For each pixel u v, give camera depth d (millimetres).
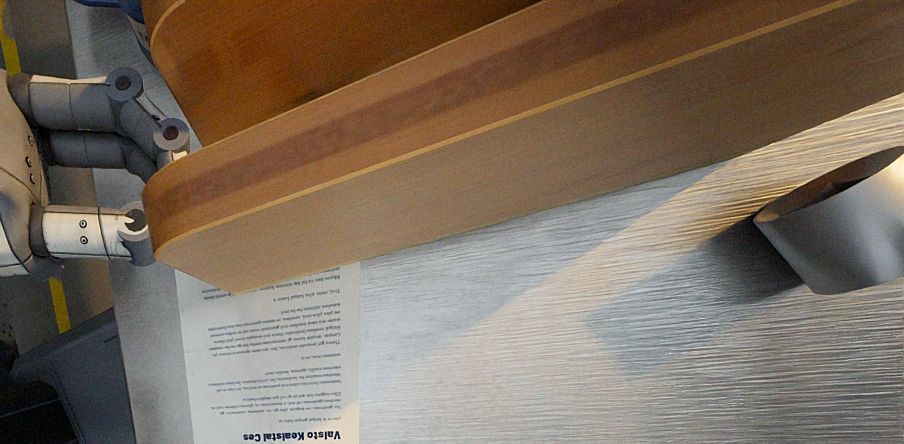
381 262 238
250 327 274
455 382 244
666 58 71
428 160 91
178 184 103
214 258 142
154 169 189
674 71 74
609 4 71
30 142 179
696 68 75
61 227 174
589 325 215
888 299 179
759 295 192
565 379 226
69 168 1160
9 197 165
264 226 115
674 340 206
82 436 1106
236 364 284
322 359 265
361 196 107
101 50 253
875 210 152
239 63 166
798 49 77
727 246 190
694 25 69
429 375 247
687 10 68
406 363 249
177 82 169
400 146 86
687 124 110
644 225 197
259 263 172
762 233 186
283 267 197
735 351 200
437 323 238
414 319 241
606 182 169
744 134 138
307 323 261
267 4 139
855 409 193
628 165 145
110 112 173
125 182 272
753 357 199
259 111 205
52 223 173
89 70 259
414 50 184
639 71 72
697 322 202
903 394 186
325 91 200
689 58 70
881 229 153
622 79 73
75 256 185
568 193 174
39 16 1065
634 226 199
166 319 292
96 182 279
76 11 251
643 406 218
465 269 226
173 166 102
